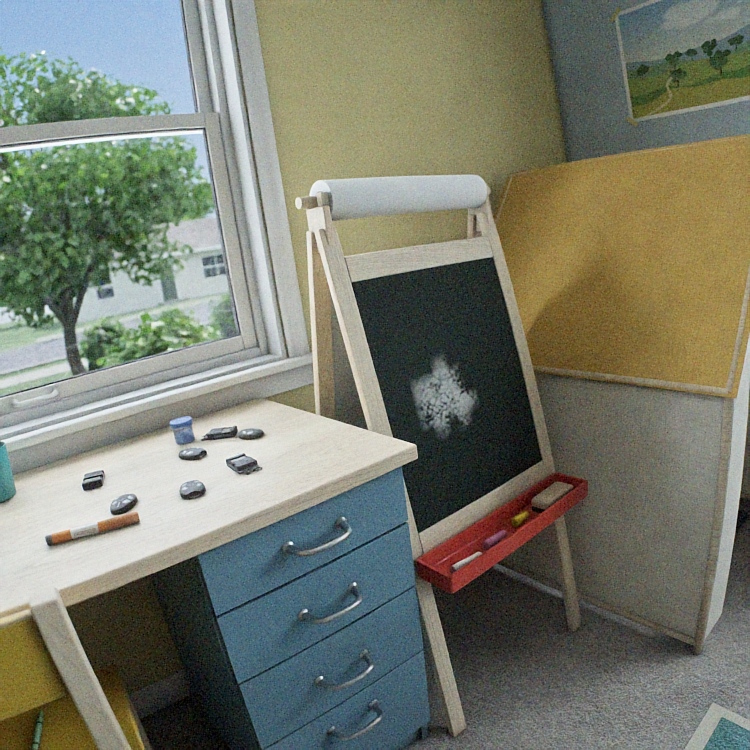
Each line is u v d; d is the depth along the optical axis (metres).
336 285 0.983
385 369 1.031
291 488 0.768
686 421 1.046
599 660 1.183
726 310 1.006
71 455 1.072
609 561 1.295
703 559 1.069
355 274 1.008
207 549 0.670
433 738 1.064
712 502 1.028
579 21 1.746
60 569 0.610
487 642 1.341
